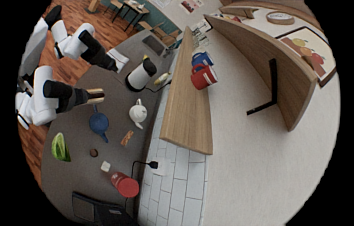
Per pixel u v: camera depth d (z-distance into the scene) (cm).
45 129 38.7
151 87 89.8
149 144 60.6
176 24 241.0
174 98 27.1
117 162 44.6
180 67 37.5
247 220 8.3
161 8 200.6
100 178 32.2
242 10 61.4
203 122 34.9
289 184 7.4
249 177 19.1
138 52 92.7
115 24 183.9
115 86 62.1
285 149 15.2
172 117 23.7
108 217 13.4
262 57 21.3
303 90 7.0
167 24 241.5
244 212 11.5
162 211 26.2
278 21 28.9
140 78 65.0
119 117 57.5
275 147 18.2
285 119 18.1
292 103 12.2
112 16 179.8
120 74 68.3
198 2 177.7
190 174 32.4
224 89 45.5
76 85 39.1
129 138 56.0
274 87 19.5
